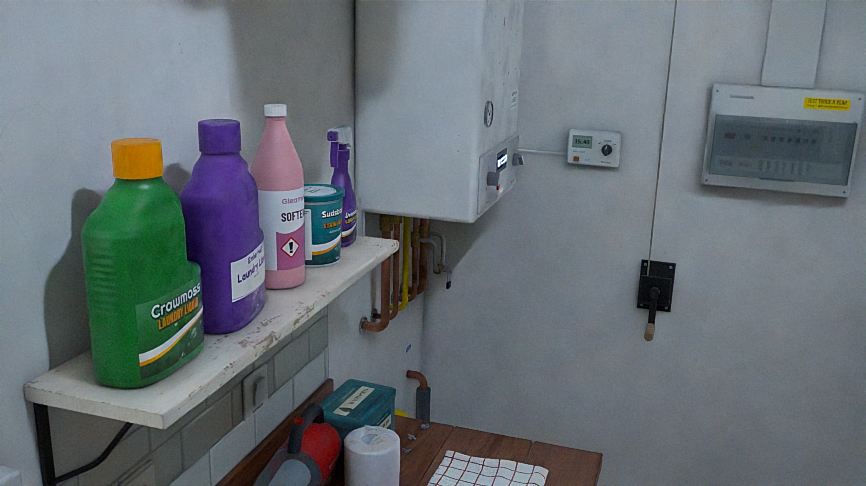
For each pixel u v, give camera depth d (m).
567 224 2.314
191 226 1.122
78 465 1.123
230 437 1.493
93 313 0.981
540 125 2.267
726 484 2.365
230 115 1.383
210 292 1.145
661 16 2.100
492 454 1.705
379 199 1.889
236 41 1.375
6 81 0.936
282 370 1.659
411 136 1.826
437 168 1.826
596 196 2.269
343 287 1.405
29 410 1.026
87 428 1.132
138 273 0.968
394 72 1.800
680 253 2.238
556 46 2.199
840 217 2.090
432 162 1.826
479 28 1.722
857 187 2.060
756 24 2.037
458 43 1.740
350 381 1.783
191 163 1.293
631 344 2.346
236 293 1.161
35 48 0.970
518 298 2.417
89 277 0.969
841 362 2.180
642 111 2.174
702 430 2.346
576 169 2.267
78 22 1.031
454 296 2.479
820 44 1.980
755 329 2.228
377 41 1.794
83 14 1.037
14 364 0.994
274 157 1.298
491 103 1.841
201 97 1.298
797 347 2.205
